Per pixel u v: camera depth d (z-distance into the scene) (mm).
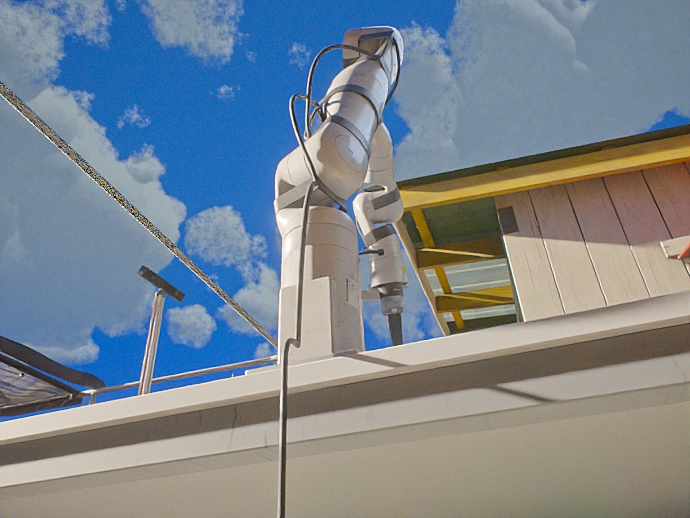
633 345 432
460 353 468
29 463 583
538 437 673
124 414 559
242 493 864
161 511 955
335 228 640
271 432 503
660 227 2695
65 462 567
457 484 875
